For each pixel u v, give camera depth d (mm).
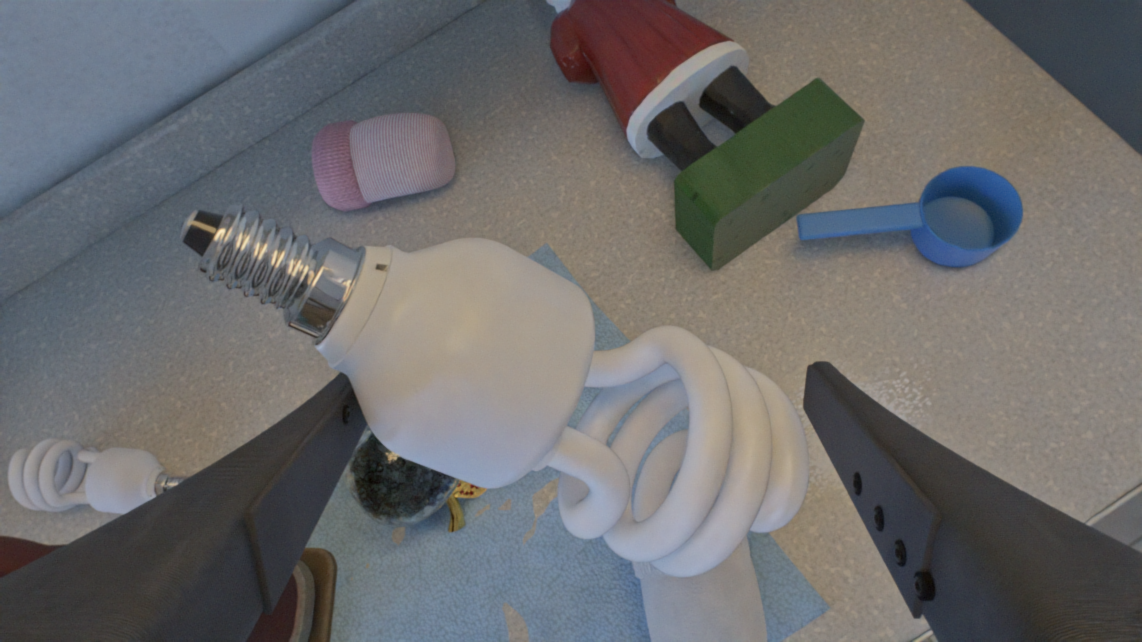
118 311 576
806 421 469
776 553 447
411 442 124
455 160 572
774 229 511
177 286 575
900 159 515
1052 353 459
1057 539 87
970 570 87
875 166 516
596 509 146
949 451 109
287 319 122
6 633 74
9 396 567
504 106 580
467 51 603
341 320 120
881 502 110
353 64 593
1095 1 900
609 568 460
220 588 90
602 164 551
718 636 390
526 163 561
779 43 560
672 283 513
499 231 546
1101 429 442
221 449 526
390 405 122
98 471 487
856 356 477
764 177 443
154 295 576
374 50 593
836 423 130
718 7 578
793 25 563
